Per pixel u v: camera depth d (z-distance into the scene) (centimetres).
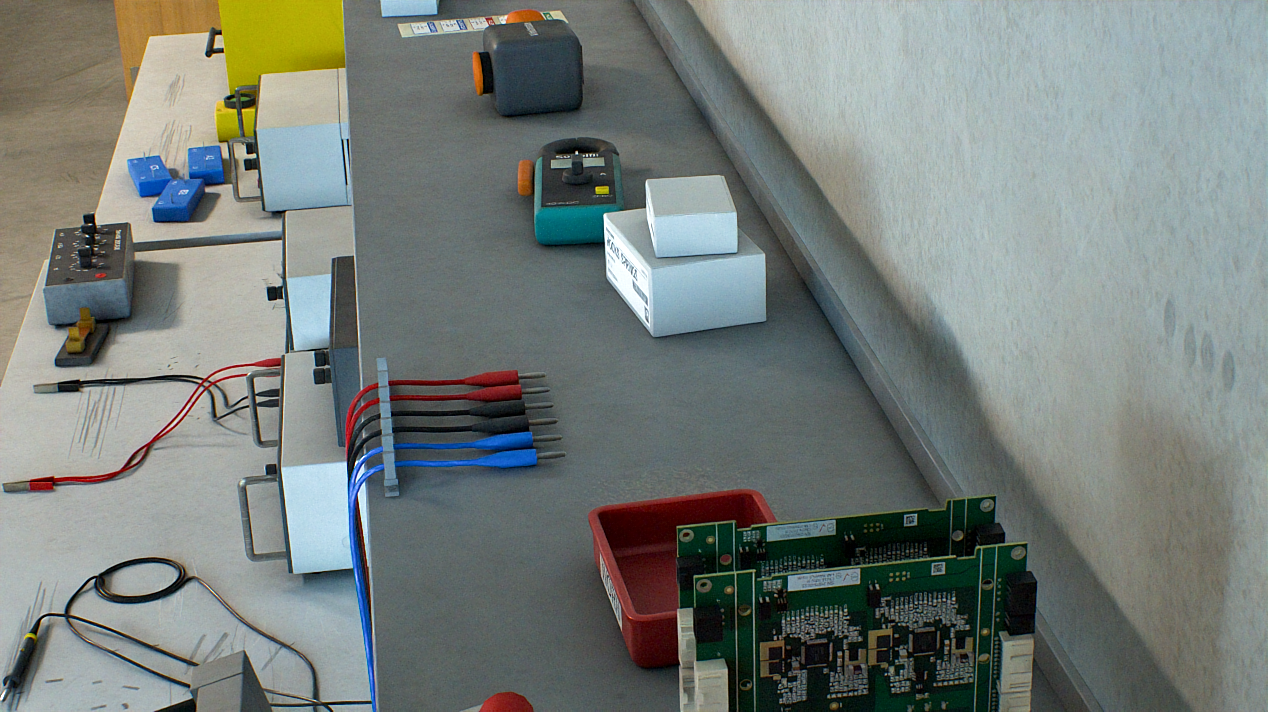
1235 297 88.8
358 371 192.7
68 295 260.0
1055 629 118.2
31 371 248.9
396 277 153.0
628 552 112.0
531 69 188.2
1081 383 109.9
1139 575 103.7
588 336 141.2
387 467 120.5
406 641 105.0
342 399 193.5
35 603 196.8
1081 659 114.0
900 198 144.7
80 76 687.3
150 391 242.0
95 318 261.7
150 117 347.6
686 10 233.3
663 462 122.8
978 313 128.0
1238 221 87.8
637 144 180.9
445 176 174.7
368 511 118.5
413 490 120.7
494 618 106.8
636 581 109.2
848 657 83.4
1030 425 119.5
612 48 211.3
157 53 386.8
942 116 132.1
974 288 128.4
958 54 127.2
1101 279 105.3
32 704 180.4
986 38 121.2
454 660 103.2
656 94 195.1
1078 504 112.2
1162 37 94.3
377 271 154.3
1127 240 101.1
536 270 153.2
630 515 111.5
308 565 198.1
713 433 126.3
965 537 87.0
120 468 223.2
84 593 198.2
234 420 233.6
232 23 335.7
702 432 126.4
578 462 123.3
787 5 177.3
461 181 173.3
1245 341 88.2
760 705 83.9
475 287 150.5
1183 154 93.1
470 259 155.9
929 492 118.0
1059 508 115.5
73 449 228.1
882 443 124.1
